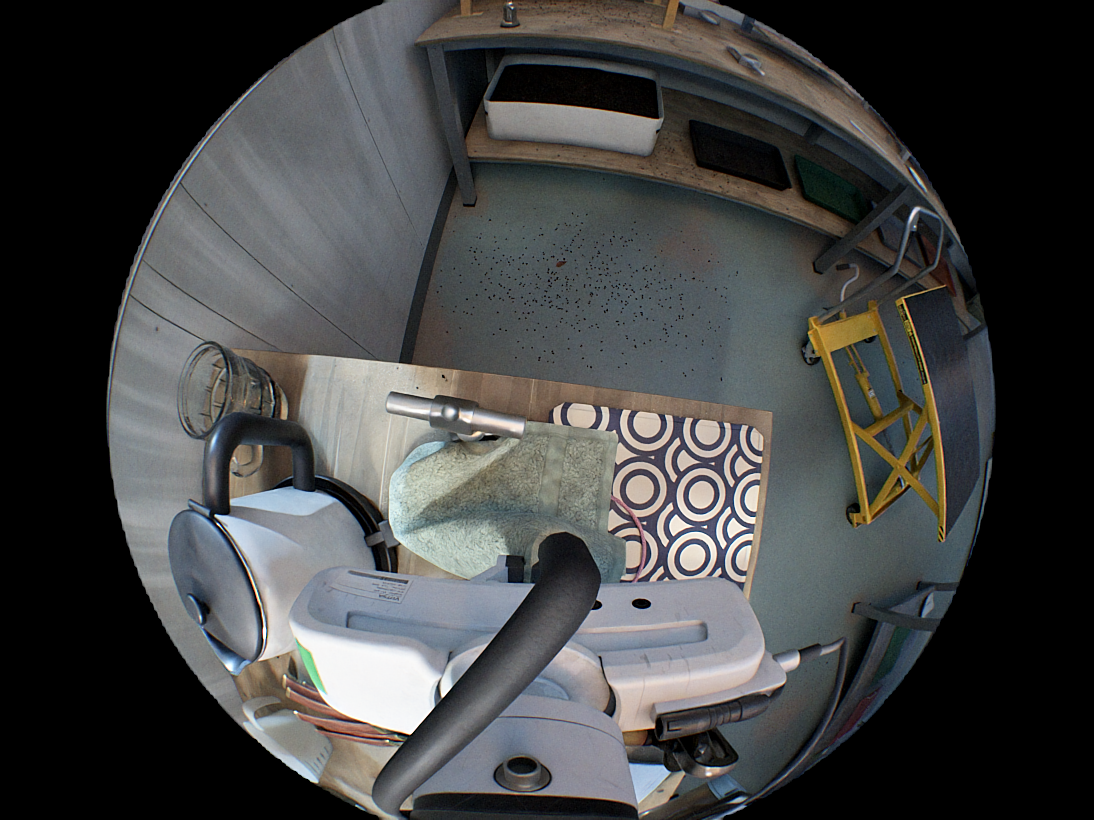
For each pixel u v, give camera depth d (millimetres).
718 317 1403
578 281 1407
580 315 1390
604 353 1373
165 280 276
